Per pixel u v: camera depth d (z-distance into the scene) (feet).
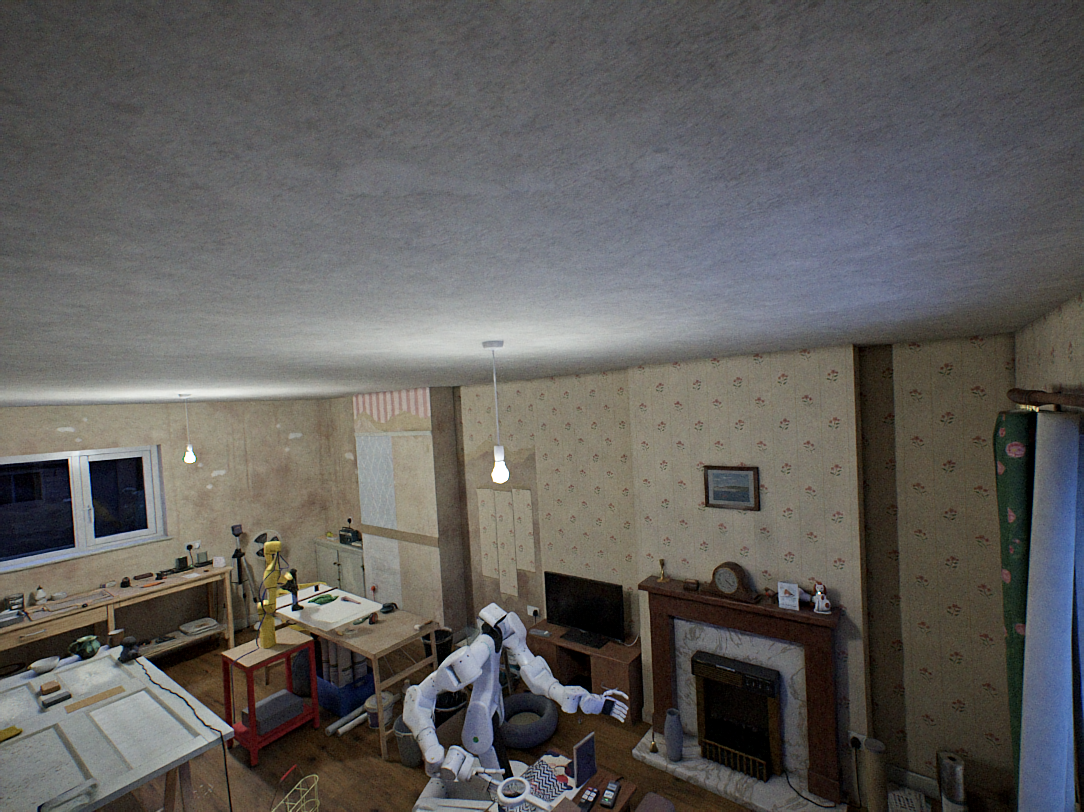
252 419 19.282
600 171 1.764
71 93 1.241
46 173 1.611
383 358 7.251
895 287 4.086
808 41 1.171
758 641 10.124
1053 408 5.965
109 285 2.853
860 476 9.424
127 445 16.321
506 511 15.604
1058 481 4.849
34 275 2.627
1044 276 4.015
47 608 13.956
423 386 15.573
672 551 11.252
